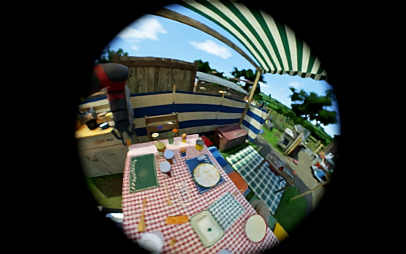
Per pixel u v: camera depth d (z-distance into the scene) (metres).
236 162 1.589
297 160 2.035
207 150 0.740
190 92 1.198
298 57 0.412
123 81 0.171
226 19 0.352
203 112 1.611
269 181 1.241
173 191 0.379
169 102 1.096
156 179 0.401
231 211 0.330
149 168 0.442
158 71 0.822
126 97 0.588
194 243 0.168
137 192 0.289
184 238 0.180
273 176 1.354
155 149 0.595
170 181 0.427
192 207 0.328
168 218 0.237
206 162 0.621
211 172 0.552
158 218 0.227
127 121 0.273
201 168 0.560
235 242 0.179
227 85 1.495
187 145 0.734
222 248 0.155
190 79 1.153
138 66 0.624
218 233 0.197
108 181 0.558
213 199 0.390
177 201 0.336
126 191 0.261
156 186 0.365
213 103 1.574
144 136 1.150
